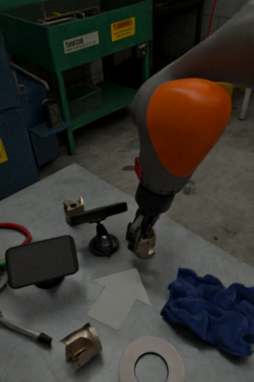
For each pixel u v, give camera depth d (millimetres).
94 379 578
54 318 664
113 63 3732
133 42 2801
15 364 605
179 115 513
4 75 1937
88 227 852
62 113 2631
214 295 644
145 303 677
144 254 759
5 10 2639
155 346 607
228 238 2041
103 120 3315
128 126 3199
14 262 660
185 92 511
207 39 580
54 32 2291
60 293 706
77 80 3576
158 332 633
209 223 2144
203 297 661
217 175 2535
